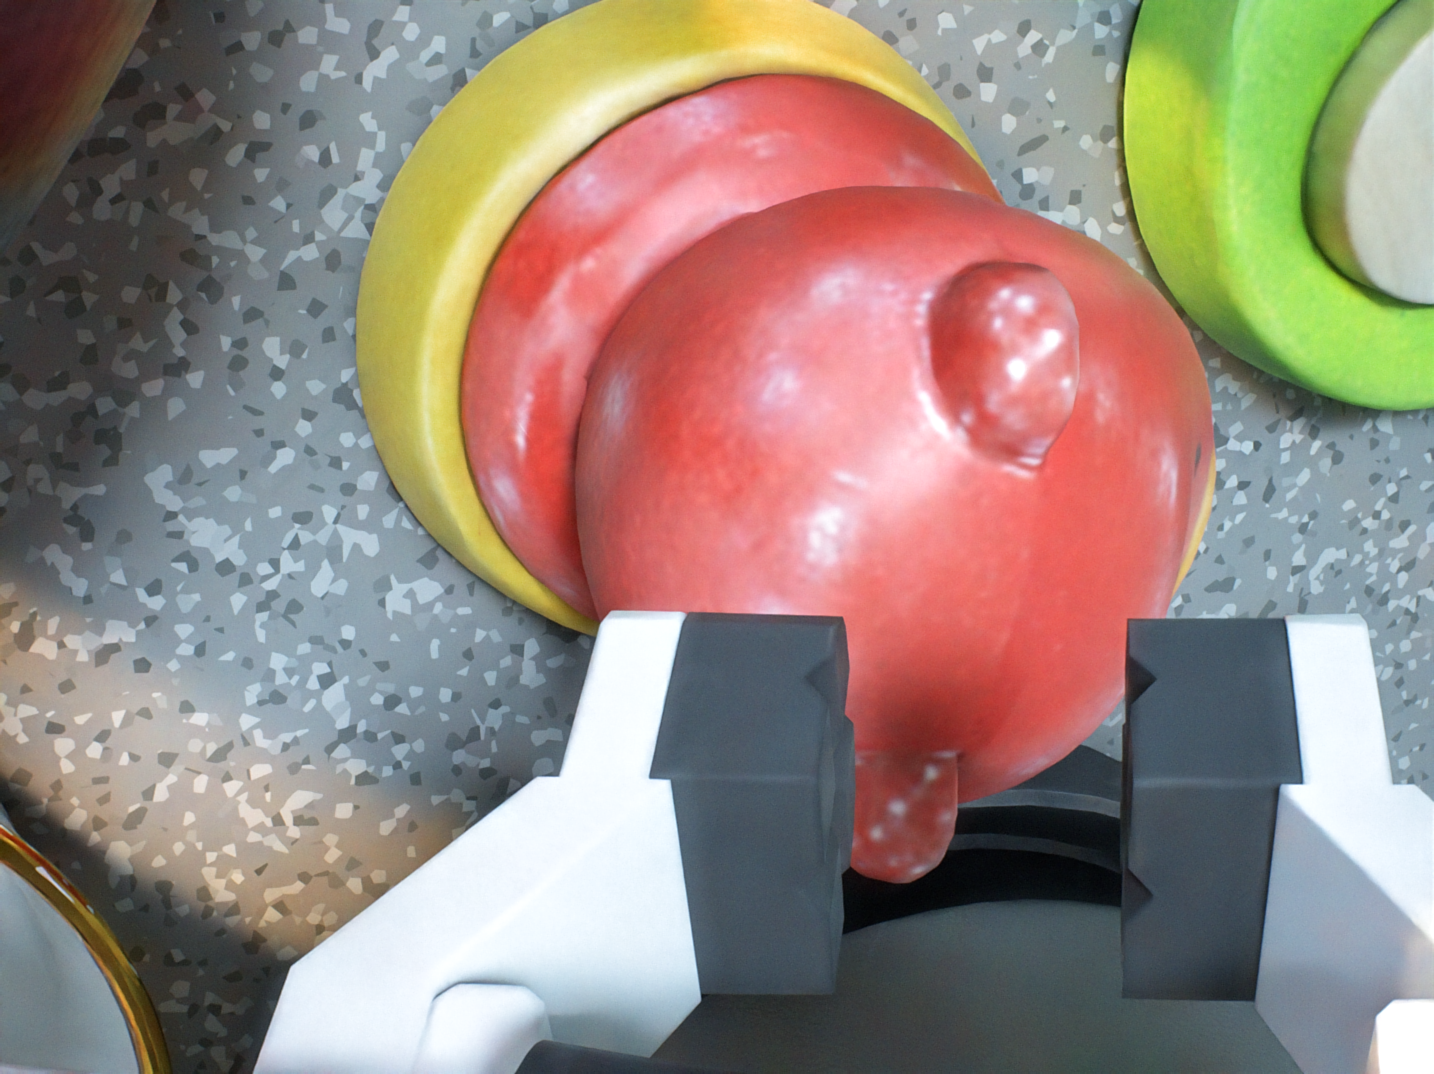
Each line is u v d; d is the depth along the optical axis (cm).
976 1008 28.3
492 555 26.5
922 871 21.8
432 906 11.2
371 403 26.7
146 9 11.6
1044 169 29.6
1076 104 29.4
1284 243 28.8
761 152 24.2
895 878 22.0
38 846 28.3
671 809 12.1
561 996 11.8
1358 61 28.0
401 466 26.6
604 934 12.0
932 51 28.3
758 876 12.5
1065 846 33.1
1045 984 28.8
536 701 30.2
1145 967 12.6
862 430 20.2
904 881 22.1
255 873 29.7
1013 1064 27.4
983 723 21.4
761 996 29.0
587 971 11.9
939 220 21.5
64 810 28.2
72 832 28.4
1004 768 22.1
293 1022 10.6
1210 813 11.8
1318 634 12.6
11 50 9.5
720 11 25.6
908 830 21.5
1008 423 20.0
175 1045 30.4
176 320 26.0
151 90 24.7
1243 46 27.4
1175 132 28.4
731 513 20.5
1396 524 34.8
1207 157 28.0
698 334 21.2
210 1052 30.7
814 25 26.0
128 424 26.4
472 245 24.8
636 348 22.1
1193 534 24.3
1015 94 29.0
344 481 27.8
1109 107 29.6
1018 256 21.2
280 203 25.9
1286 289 29.2
